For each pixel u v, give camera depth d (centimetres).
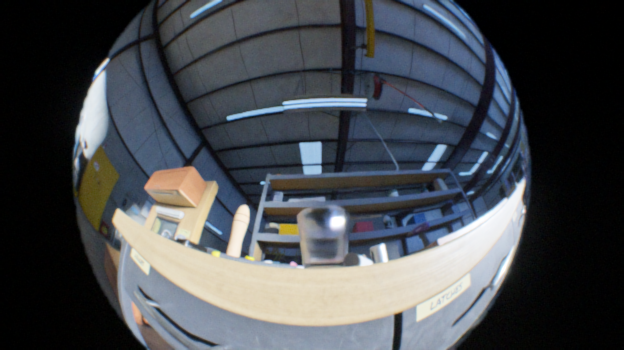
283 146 620.0
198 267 8.9
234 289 7.9
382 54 284.0
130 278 7.4
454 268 5.7
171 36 167.9
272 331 8.2
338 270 8.6
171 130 366.5
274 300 7.4
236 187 837.6
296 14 215.4
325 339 7.4
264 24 236.0
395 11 147.7
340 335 7.5
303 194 943.8
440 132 464.2
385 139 555.1
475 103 257.5
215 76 350.5
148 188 112.6
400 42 233.2
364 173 134.7
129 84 124.7
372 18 106.9
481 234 5.9
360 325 7.9
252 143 609.7
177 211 118.5
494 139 309.4
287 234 105.9
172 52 222.9
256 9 191.1
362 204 119.9
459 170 663.4
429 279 6.2
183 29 164.5
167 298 8.5
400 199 109.3
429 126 455.9
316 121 512.2
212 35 231.1
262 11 199.6
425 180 139.3
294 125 528.9
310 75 374.1
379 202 111.0
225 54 296.9
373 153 628.0
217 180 674.3
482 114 230.6
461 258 5.9
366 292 7.1
